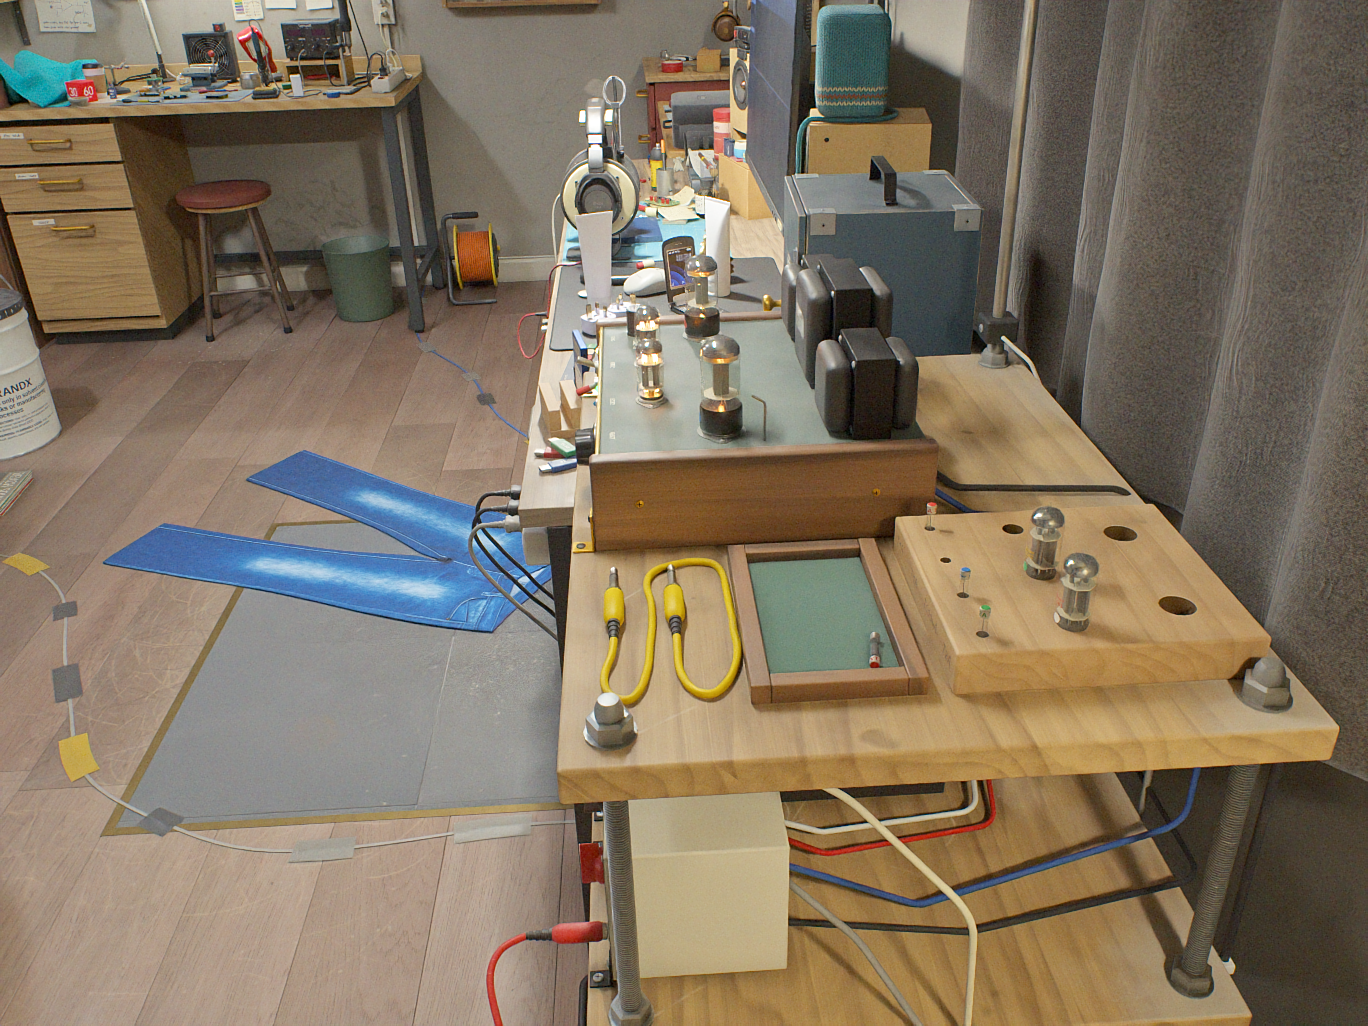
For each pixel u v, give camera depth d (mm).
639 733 654
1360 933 850
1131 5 1014
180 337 4079
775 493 820
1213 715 654
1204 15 915
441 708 2162
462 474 3041
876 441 817
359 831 1881
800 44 1676
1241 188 938
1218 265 973
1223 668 678
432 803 1936
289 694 2213
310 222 4424
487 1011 1569
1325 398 715
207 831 1890
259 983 1620
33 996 1612
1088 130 1219
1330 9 743
